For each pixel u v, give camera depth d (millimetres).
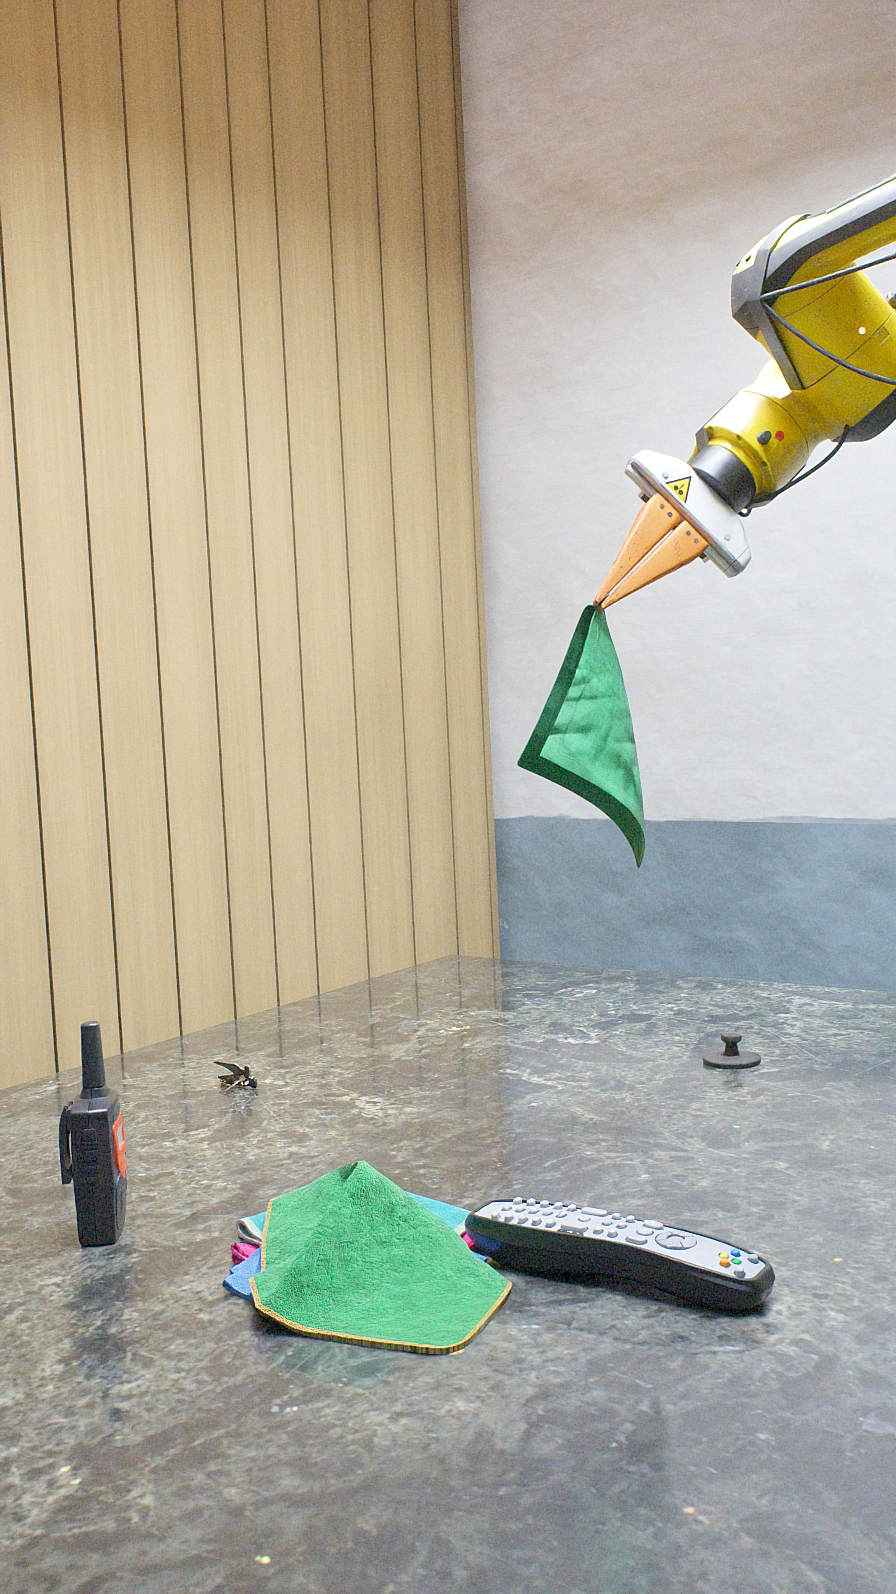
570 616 2330
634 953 2312
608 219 2227
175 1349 887
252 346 1984
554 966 2060
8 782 1668
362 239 2170
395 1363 855
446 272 2340
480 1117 1343
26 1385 848
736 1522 677
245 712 1977
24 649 1685
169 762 1867
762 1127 1274
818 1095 1364
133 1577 656
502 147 2332
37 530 1699
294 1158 1247
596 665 1208
